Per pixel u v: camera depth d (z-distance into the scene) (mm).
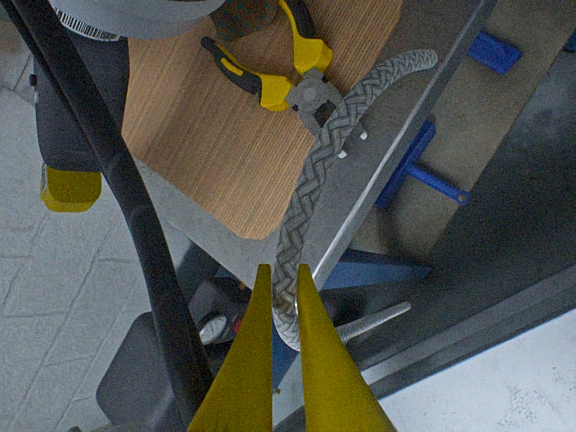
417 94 309
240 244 366
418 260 940
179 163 407
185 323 85
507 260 1047
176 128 416
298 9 338
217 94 396
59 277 840
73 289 886
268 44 375
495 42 848
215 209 379
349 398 75
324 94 323
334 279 433
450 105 951
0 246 706
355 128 307
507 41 910
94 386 1132
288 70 361
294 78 357
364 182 320
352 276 485
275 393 1199
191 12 147
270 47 374
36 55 82
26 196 695
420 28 314
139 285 1053
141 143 437
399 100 315
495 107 905
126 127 451
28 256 758
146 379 770
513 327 1022
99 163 86
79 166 202
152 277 81
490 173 1091
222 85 394
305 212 97
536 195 1035
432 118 966
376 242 990
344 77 335
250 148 370
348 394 76
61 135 184
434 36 309
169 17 144
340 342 88
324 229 330
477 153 910
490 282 1058
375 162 318
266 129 364
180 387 83
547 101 1050
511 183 1065
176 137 414
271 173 356
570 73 1034
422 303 1129
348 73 334
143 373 776
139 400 772
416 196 960
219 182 381
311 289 103
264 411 73
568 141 1017
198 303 822
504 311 917
